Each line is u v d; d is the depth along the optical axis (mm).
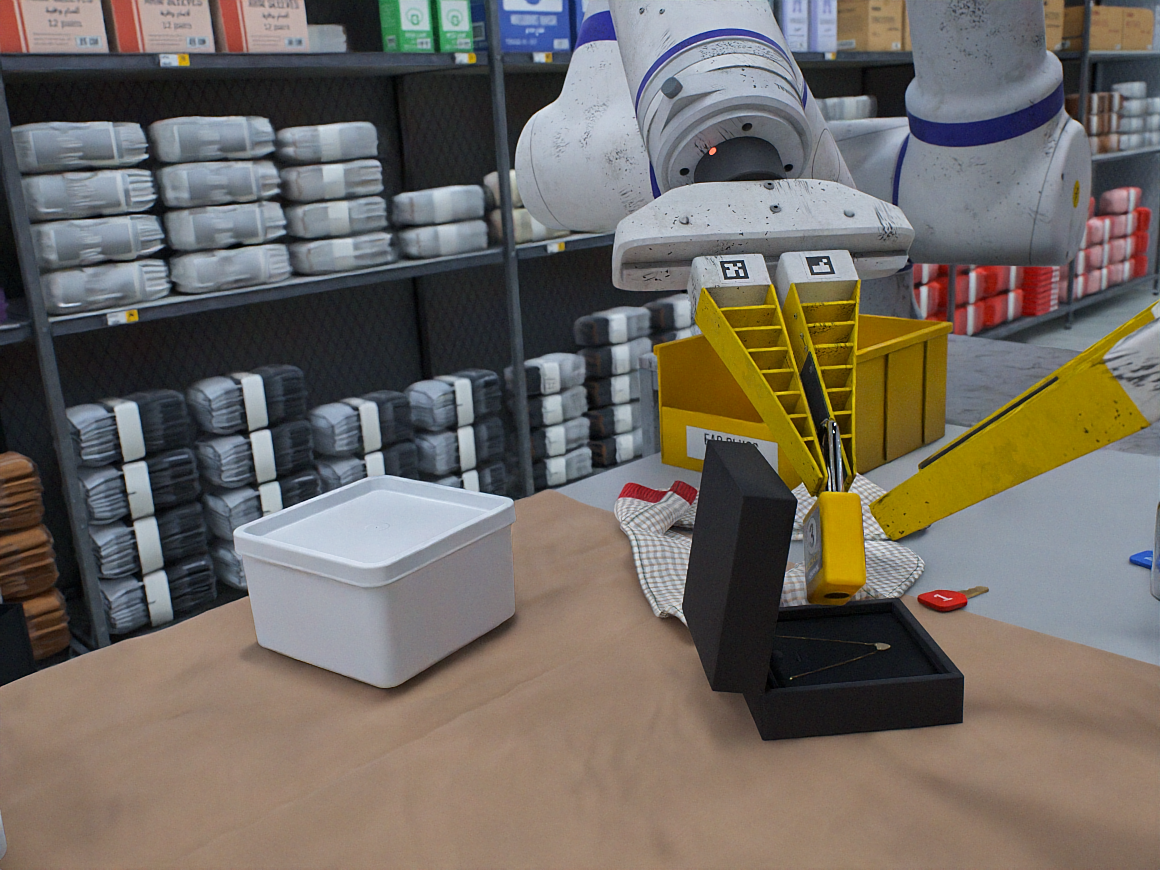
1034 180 1162
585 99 859
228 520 2507
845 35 4016
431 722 546
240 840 462
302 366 3087
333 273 2624
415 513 643
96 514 2302
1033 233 1182
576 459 3253
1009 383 1219
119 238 2240
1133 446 979
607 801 474
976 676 558
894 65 4621
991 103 1125
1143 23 5625
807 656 547
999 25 1088
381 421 2767
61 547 2703
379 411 2762
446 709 557
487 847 448
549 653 608
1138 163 6415
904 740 506
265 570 600
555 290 3708
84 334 2661
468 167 3377
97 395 2706
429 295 3351
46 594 2294
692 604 560
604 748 513
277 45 2404
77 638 2435
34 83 2497
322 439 2705
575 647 613
